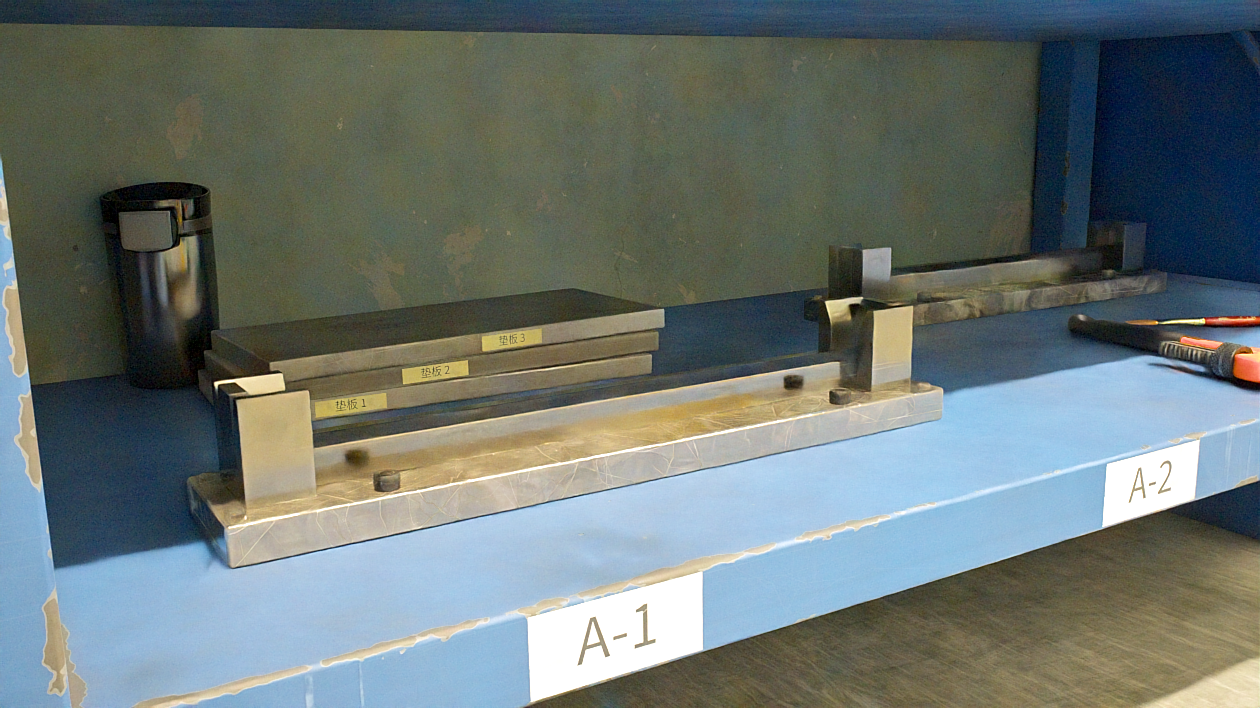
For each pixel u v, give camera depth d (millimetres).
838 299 797
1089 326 1020
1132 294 1237
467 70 1075
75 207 925
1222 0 847
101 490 661
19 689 394
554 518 604
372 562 550
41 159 906
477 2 760
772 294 1291
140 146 942
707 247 1251
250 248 1001
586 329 899
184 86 951
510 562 547
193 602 509
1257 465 775
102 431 783
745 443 691
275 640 471
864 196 1355
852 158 1335
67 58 904
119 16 824
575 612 507
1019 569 1287
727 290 1275
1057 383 870
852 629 1148
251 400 551
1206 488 748
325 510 562
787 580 571
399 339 830
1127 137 1439
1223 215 1346
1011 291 1150
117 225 864
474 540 576
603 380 904
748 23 1011
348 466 600
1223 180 1340
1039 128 1476
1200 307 1169
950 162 1417
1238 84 1311
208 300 902
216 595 516
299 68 996
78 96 912
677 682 1049
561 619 504
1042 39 1387
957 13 933
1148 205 1426
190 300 887
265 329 876
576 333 895
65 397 879
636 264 1208
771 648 1111
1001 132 1454
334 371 789
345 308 1054
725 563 548
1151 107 1406
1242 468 766
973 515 634
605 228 1181
